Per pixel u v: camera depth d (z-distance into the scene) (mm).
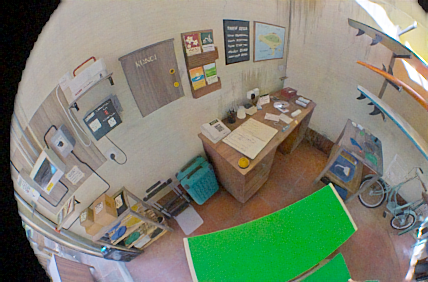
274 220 661
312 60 1285
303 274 846
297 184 1604
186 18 515
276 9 860
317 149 2001
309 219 640
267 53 1188
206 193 1352
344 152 1527
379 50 553
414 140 401
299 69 1501
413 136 420
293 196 1496
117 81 461
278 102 1420
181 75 759
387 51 475
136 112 656
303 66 1431
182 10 458
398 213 726
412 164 653
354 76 990
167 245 1088
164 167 1060
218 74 972
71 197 366
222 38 782
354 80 1017
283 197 1498
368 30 387
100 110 386
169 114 858
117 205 635
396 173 926
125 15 254
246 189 1153
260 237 600
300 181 1630
